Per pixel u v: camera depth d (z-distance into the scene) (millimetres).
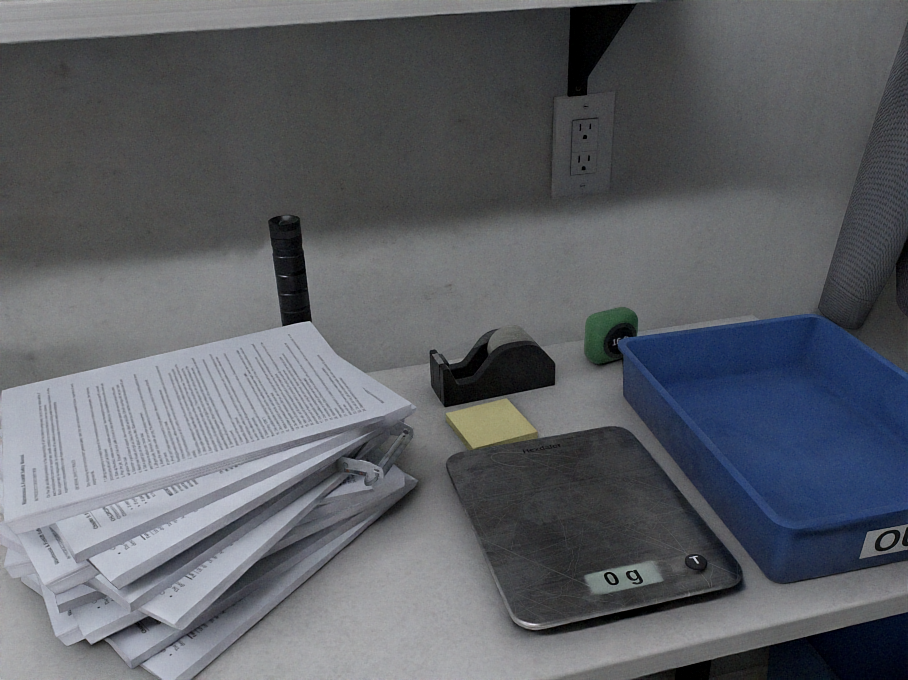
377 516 783
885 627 1470
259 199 947
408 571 725
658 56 989
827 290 1179
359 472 721
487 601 690
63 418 725
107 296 953
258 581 695
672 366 969
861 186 1096
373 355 1070
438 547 751
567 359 1054
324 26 884
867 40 1048
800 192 1122
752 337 976
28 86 840
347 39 895
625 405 953
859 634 1460
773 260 1160
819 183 1123
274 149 927
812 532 667
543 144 1002
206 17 671
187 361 812
